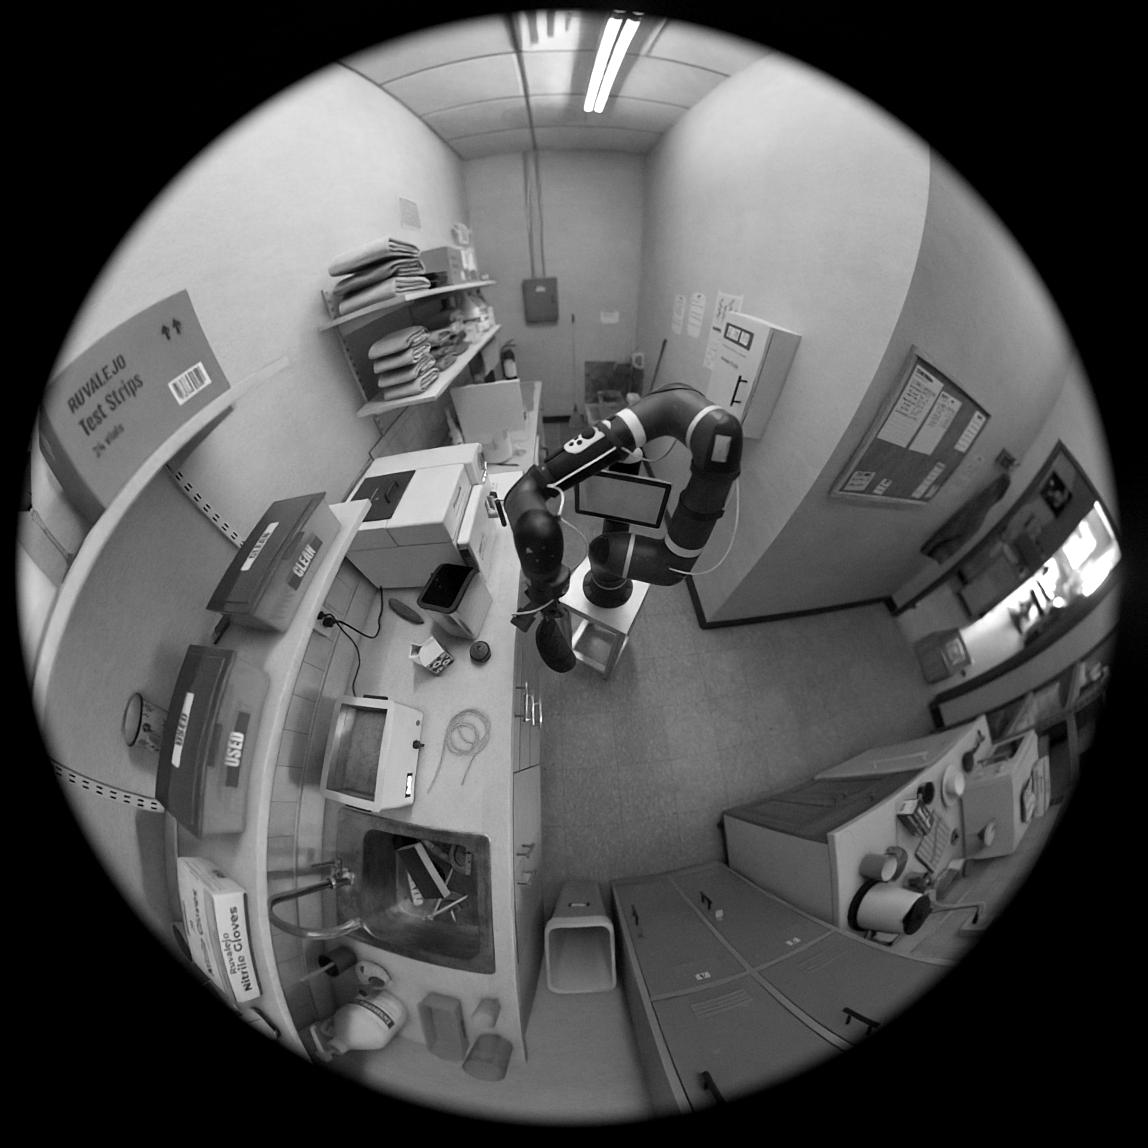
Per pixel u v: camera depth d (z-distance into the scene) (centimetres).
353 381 80.9
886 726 123.9
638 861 104.6
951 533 89.3
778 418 92.3
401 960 29.4
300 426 60.7
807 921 33.5
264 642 33.8
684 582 203.6
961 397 38.9
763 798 116.2
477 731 70.3
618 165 120.3
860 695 141.0
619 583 100.3
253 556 33.5
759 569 124.4
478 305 145.6
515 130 72.9
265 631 35.0
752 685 156.0
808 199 33.7
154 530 22.3
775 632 175.9
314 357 59.9
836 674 152.8
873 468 71.1
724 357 99.8
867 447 63.7
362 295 56.1
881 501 82.9
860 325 44.2
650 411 51.5
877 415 55.7
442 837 53.4
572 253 196.1
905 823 36.9
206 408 16.8
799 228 45.1
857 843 40.4
